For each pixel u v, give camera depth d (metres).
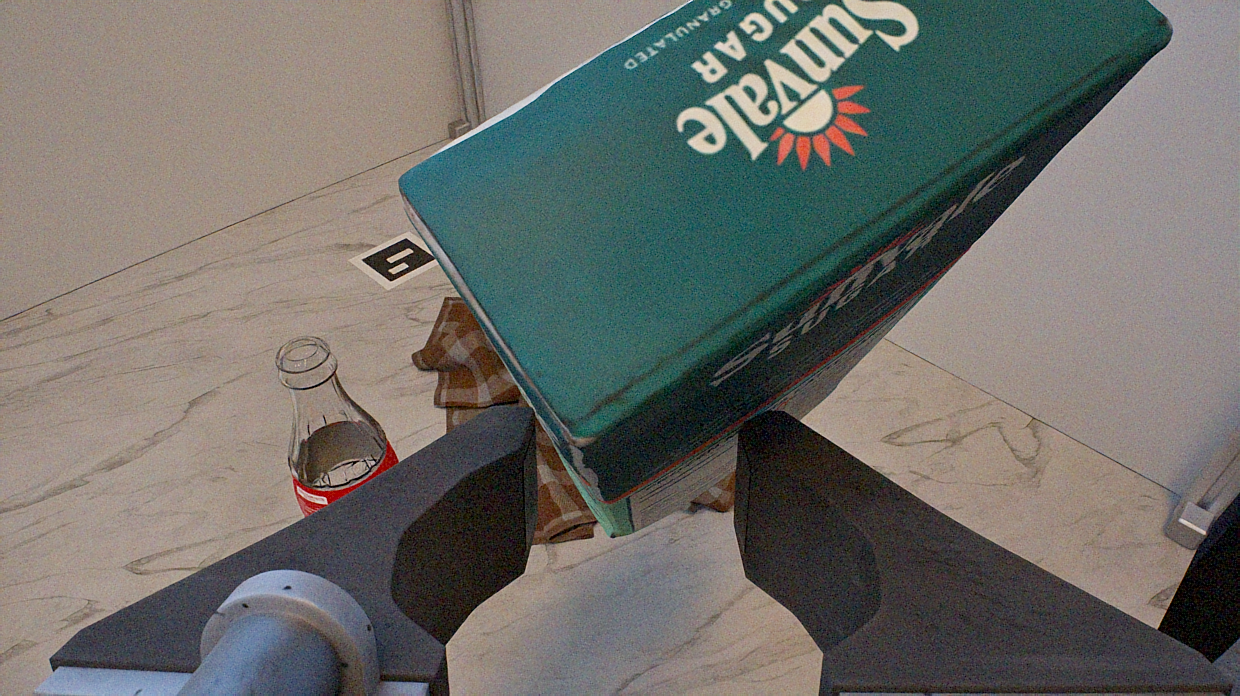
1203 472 0.442
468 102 0.820
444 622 0.119
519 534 0.137
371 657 0.075
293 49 0.679
